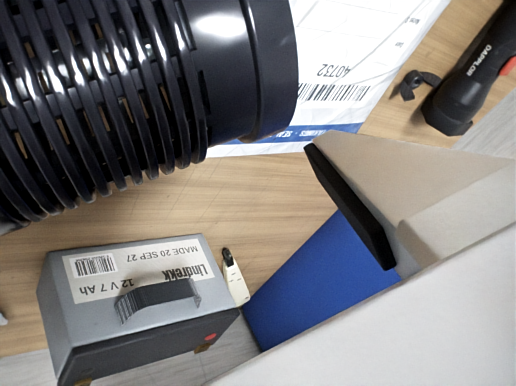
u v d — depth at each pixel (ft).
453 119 1.422
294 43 0.562
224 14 0.536
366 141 0.234
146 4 0.495
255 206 1.574
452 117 1.419
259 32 0.541
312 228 1.947
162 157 0.619
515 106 1.837
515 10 1.229
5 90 0.466
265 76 0.570
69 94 0.502
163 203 1.319
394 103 1.444
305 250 2.028
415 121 1.599
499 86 1.671
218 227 1.576
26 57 0.468
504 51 1.284
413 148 0.209
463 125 1.439
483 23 1.314
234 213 1.548
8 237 1.141
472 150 1.958
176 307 1.317
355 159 0.224
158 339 1.259
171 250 1.440
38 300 1.352
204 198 1.394
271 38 0.549
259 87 0.581
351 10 0.992
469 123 1.449
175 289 1.250
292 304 2.080
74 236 1.257
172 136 0.591
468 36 1.333
